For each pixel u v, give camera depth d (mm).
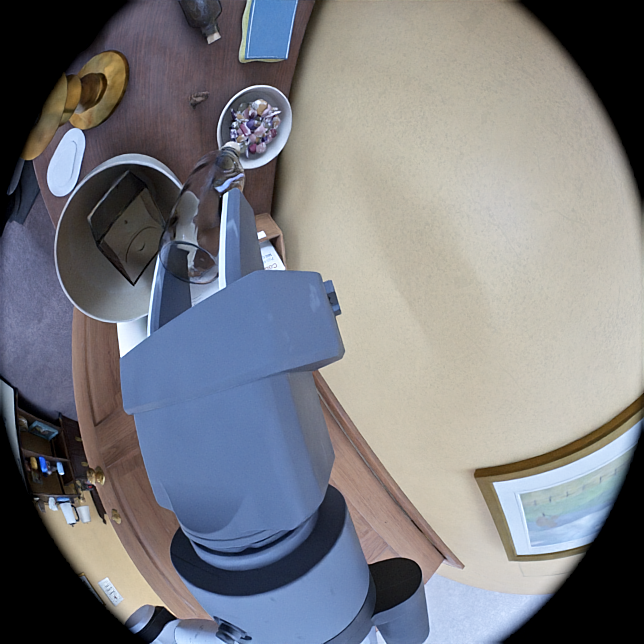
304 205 337
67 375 526
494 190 112
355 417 495
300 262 423
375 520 450
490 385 176
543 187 69
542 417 112
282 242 363
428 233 188
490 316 159
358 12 82
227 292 50
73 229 70
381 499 489
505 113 66
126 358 56
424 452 317
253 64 136
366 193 230
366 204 238
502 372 159
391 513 467
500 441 171
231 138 190
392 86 132
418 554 384
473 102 84
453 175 139
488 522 194
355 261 296
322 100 204
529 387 129
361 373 396
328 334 56
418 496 388
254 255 86
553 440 93
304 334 51
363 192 233
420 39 73
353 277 313
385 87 138
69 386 561
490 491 178
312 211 327
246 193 306
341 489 487
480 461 206
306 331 52
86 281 108
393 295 262
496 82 53
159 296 76
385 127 167
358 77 150
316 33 134
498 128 80
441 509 322
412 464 363
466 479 238
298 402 56
